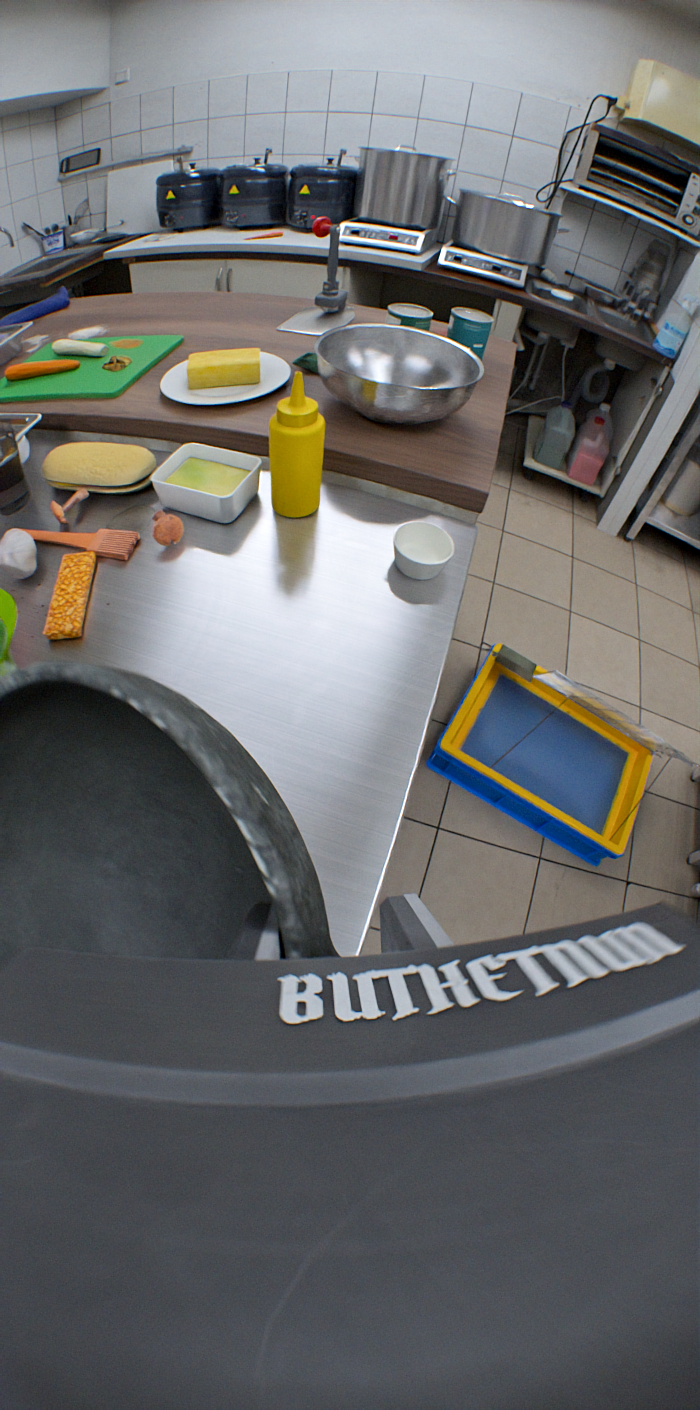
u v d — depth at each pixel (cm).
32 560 50.5
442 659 51.9
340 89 90.6
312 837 42.6
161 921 15.8
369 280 164.6
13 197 115.4
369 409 58.2
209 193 134.8
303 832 42.8
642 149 70.8
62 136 103.0
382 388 54.2
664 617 178.9
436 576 57.1
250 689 48.5
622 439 174.3
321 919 10.3
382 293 187.0
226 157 128.6
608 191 94.0
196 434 63.8
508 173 115.5
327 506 61.1
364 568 56.6
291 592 54.2
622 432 175.4
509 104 83.0
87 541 54.7
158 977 5.1
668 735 153.7
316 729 47.2
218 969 5.4
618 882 129.7
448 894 125.9
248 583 54.3
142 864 16.0
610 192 94.0
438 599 55.5
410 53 67.8
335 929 39.3
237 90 91.8
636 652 168.5
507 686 155.5
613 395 195.7
